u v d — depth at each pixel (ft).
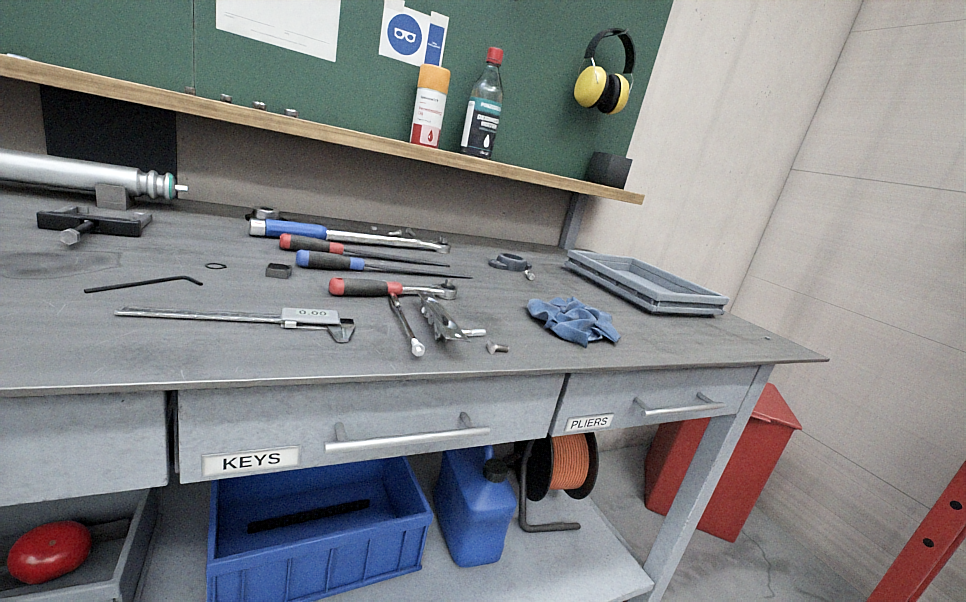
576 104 3.880
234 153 3.116
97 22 2.456
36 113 2.624
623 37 3.609
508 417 2.072
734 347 2.593
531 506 4.053
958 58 4.380
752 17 4.532
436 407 1.865
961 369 4.295
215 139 3.038
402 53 3.150
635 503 5.515
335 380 1.396
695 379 2.612
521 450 4.157
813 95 5.363
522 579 3.329
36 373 1.110
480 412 1.984
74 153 2.756
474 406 1.954
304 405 1.602
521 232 4.374
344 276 2.290
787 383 5.671
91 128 2.744
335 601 2.883
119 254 1.928
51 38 2.406
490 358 1.752
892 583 3.780
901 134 4.748
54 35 2.406
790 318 5.663
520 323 2.198
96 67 2.524
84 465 1.366
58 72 2.189
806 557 5.270
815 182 5.460
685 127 4.725
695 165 4.999
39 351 1.194
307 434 1.654
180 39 2.627
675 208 5.130
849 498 5.055
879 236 4.887
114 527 2.895
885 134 4.868
